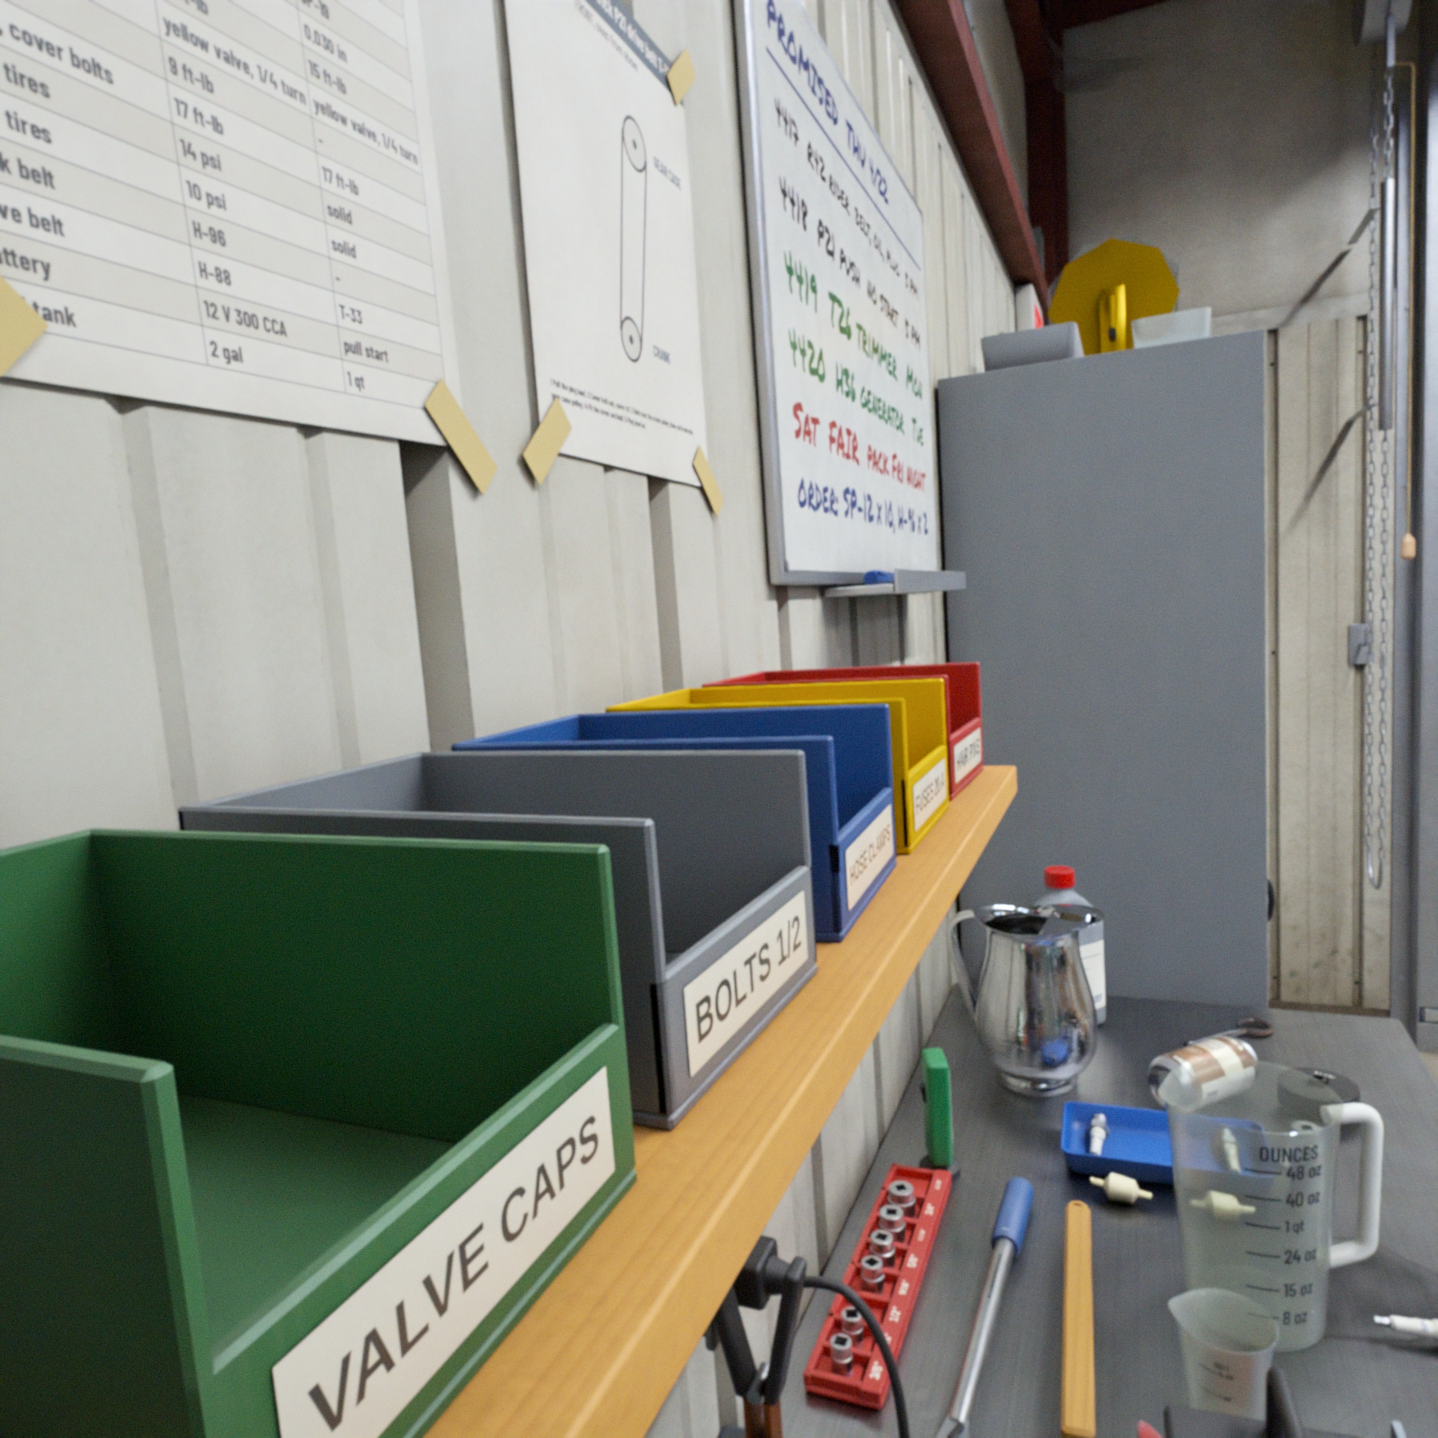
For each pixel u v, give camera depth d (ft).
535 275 1.651
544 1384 0.519
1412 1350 2.529
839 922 1.155
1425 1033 9.754
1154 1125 3.583
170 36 1.028
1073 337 4.800
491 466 1.519
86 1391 0.396
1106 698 4.821
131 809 0.980
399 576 1.342
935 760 1.731
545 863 0.676
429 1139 0.752
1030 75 9.808
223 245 1.084
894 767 1.524
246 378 1.109
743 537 2.520
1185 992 4.862
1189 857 4.772
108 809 0.958
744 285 2.560
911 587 3.205
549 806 1.175
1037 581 4.872
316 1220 0.657
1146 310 5.650
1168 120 9.834
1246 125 9.593
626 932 0.753
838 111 3.249
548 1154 0.590
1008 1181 3.255
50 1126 0.381
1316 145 9.402
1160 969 4.893
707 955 0.821
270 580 1.143
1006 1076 3.992
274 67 1.151
